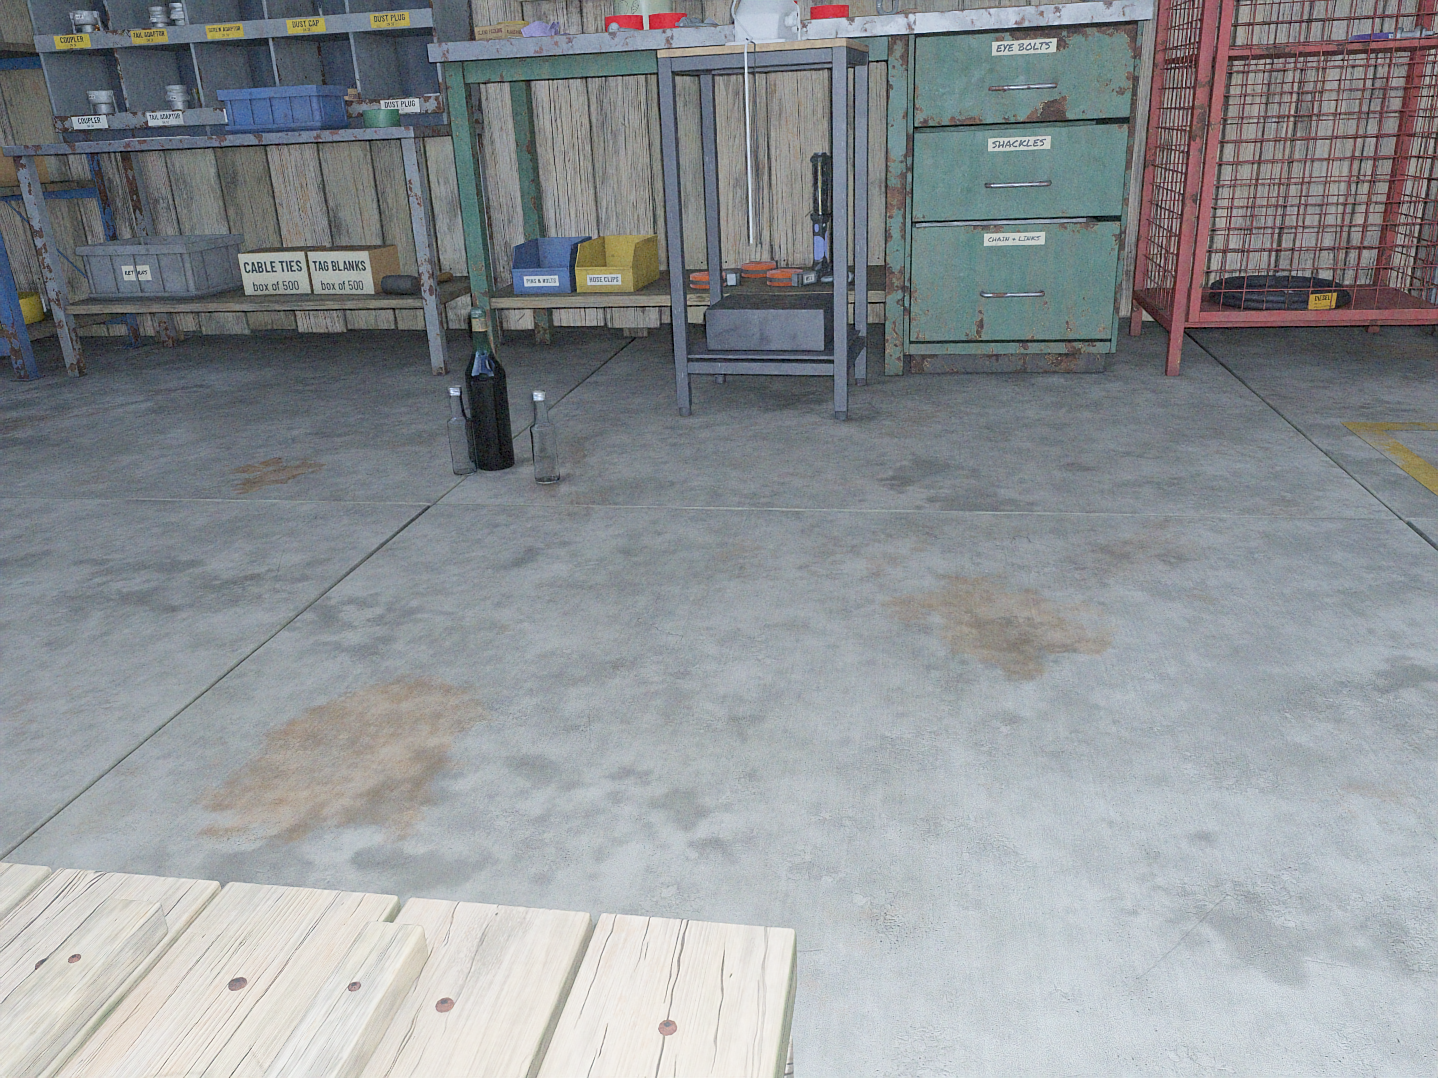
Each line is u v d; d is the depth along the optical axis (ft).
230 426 9.322
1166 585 5.449
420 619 5.473
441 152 11.846
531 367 11.022
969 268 9.421
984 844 3.613
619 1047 2.179
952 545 6.071
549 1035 2.271
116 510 7.322
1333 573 5.493
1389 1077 2.696
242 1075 2.156
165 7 11.231
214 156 12.313
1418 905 3.254
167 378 11.331
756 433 8.376
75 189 12.623
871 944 3.205
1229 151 10.537
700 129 11.302
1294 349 10.226
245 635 5.391
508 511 6.943
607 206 11.746
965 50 8.830
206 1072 2.167
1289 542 5.893
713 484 7.267
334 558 6.313
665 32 9.121
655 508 6.869
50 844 3.847
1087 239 9.176
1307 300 9.475
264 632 5.414
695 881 3.504
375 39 10.998
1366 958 3.066
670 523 6.603
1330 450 7.349
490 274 10.391
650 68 9.409
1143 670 4.656
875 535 6.265
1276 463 7.146
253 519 7.023
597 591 5.699
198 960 2.464
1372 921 3.200
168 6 11.705
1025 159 9.040
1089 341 9.539
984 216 9.251
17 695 4.908
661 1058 2.149
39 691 4.935
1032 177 9.079
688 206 11.599
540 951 2.444
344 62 11.595
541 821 3.843
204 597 5.862
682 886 3.485
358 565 6.229
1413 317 8.913
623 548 6.254
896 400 9.123
